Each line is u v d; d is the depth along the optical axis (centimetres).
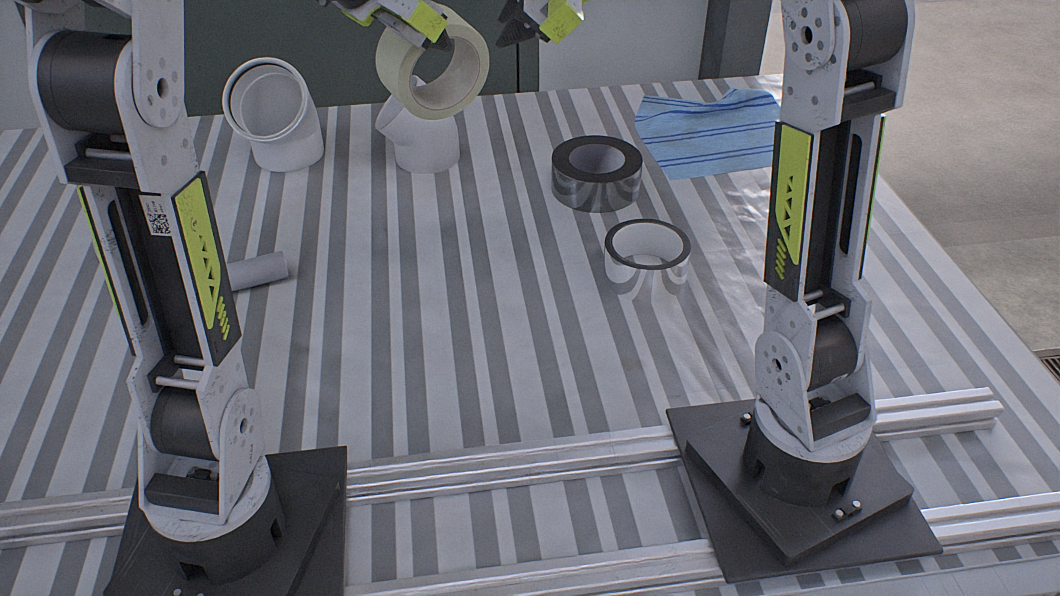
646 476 80.2
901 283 101.9
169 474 65.2
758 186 118.4
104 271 55.5
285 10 150.4
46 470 81.2
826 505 71.5
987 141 267.9
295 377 90.5
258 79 119.5
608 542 74.8
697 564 69.6
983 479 79.7
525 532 75.6
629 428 84.8
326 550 70.2
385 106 122.9
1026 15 344.6
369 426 85.2
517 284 102.2
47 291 101.7
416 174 121.3
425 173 121.2
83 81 46.0
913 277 102.8
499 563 73.2
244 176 121.1
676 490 79.0
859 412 67.8
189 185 52.5
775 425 69.4
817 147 57.4
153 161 49.1
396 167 122.8
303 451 78.2
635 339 94.7
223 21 150.0
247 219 113.0
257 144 120.0
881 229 110.4
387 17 74.2
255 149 121.2
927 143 267.2
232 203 115.9
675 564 69.6
